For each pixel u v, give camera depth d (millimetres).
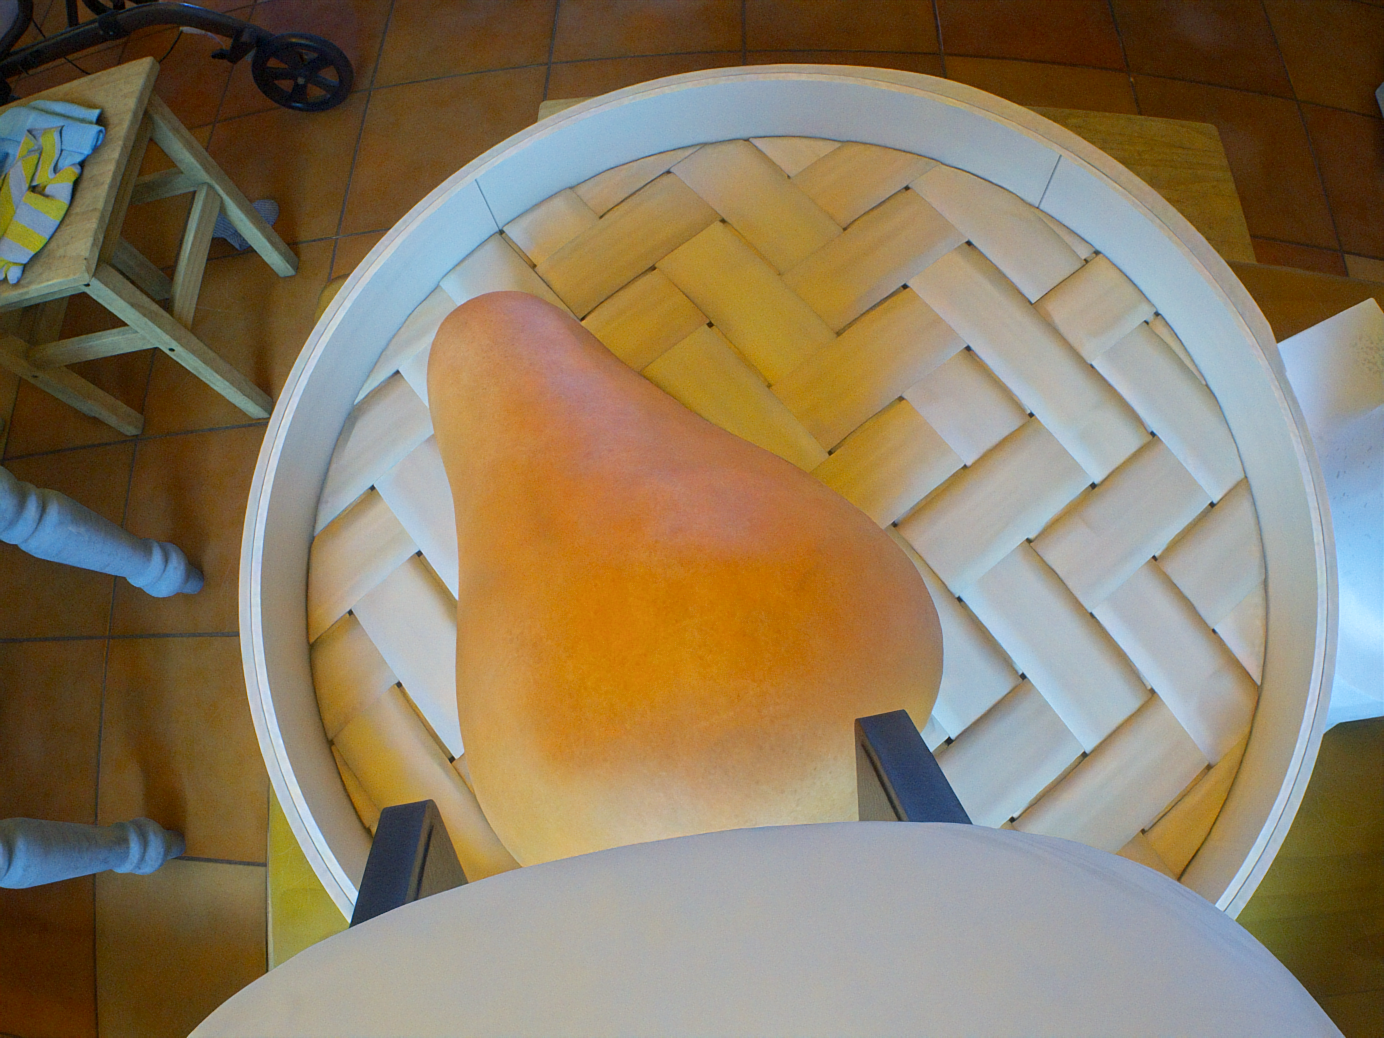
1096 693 150
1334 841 301
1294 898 301
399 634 161
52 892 1142
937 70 1172
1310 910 300
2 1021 1129
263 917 1111
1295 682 135
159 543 1056
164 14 990
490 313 133
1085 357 157
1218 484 152
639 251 166
